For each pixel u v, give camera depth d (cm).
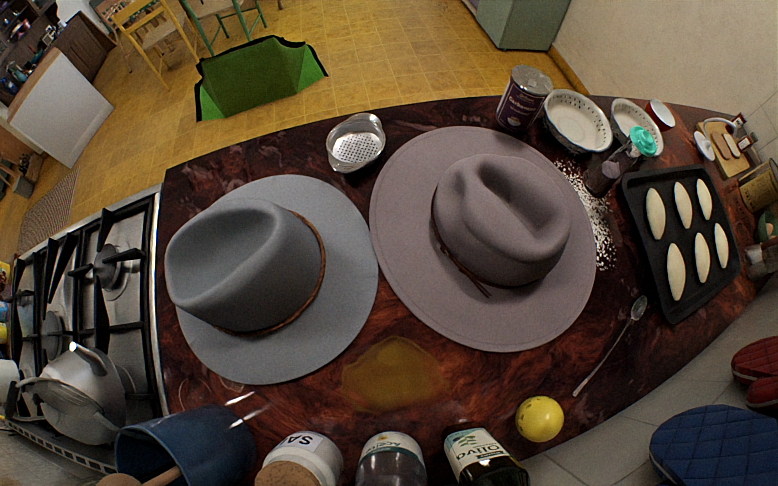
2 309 34.2
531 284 40.1
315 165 46.5
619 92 131.3
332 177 45.8
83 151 165.9
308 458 27.0
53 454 25.1
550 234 33.3
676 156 48.9
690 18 60.0
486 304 39.4
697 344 35.9
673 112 53.9
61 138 137.0
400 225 42.7
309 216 41.4
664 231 42.8
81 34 156.0
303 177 44.9
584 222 43.1
